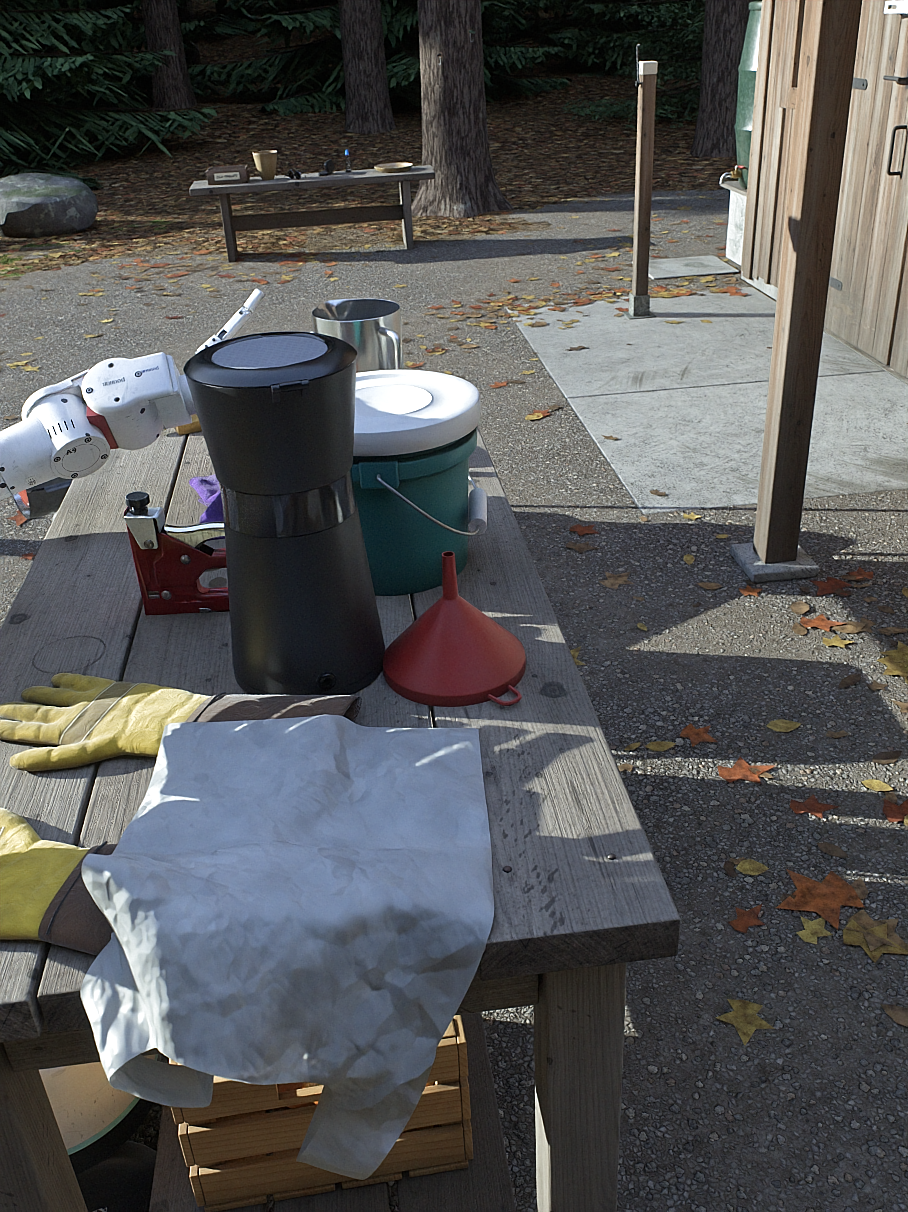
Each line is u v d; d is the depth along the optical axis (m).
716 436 3.782
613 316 5.236
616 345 4.808
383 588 1.198
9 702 1.028
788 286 2.545
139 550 1.153
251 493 0.934
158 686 1.037
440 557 1.200
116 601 1.224
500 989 0.852
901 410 3.919
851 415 3.899
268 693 1.021
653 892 0.790
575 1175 0.957
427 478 1.141
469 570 1.248
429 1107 1.144
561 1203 0.974
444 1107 1.148
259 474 0.920
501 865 0.822
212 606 1.187
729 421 3.905
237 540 0.970
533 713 0.994
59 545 1.362
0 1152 0.855
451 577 1.015
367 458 1.116
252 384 0.872
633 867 0.814
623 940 0.770
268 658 1.004
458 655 1.013
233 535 0.972
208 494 1.450
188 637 1.145
